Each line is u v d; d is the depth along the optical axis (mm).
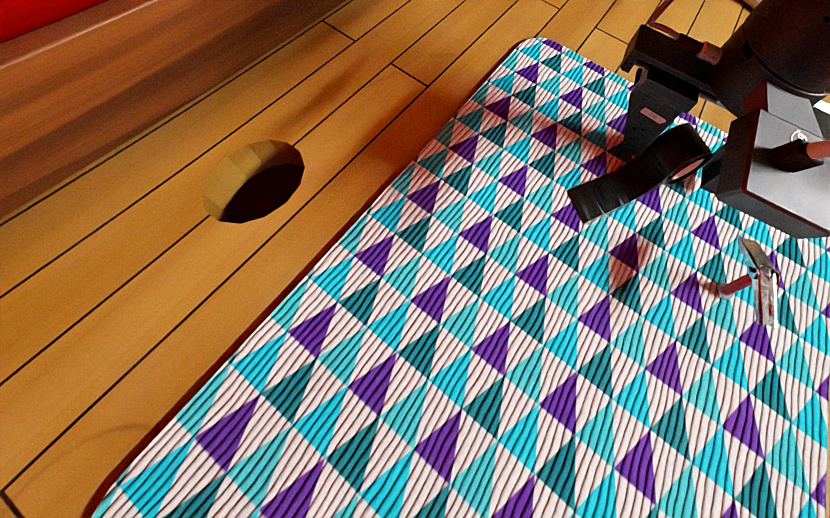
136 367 221
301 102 330
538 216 293
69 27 242
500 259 271
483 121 336
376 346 234
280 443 206
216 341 231
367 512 196
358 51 370
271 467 202
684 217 307
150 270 247
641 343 252
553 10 439
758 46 214
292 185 506
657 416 231
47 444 203
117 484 194
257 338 230
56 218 259
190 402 212
